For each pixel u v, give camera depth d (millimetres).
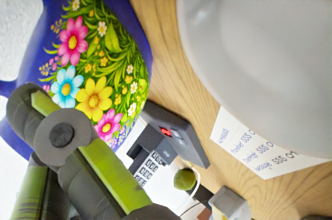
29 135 59
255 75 90
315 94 86
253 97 94
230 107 98
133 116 167
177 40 128
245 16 80
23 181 65
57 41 131
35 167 70
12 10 250
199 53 85
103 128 154
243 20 81
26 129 59
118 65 137
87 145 51
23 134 62
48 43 133
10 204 409
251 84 92
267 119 95
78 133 52
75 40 130
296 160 147
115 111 150
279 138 94
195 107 191
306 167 148
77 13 131
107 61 134
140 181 355
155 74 190
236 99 96
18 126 61
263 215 384
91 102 140
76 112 54
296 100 89
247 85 93
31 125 58
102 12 131
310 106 88
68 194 54
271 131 95
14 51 263
